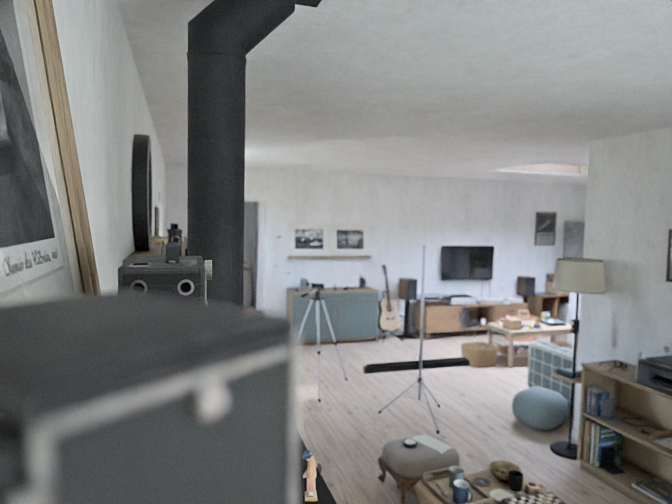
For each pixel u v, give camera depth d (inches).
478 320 315.73
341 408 188.71
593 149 159.12
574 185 345.13
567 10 61.89
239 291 52.69
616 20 64.61
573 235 336.03
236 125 50.88
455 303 302.47
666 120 125.93
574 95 103.20
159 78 97.29
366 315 287.03
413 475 125.48
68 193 23.87
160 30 71.74
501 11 62.62
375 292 287.50
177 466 4.24
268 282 285.03
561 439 166.05
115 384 3.72
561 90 99.51
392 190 304.46
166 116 135.24
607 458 142.15
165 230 266.68
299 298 274.04
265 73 92.25
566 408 173.28
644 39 71.03
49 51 23.20
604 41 72.17
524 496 102.02
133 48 79.86
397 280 309.84
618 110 115.99
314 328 278.15
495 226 328.36
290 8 52.64
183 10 64.50
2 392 3.42
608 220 153.54
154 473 4.05
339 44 75.89
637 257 143.82
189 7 63.53
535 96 104.74
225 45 49.47
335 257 292.42
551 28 67.76
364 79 94.77
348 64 85.71
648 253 140.45
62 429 3.39
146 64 88.31
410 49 77.42
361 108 119.96
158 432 4.06
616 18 63.98
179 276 19.51
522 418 174.56
